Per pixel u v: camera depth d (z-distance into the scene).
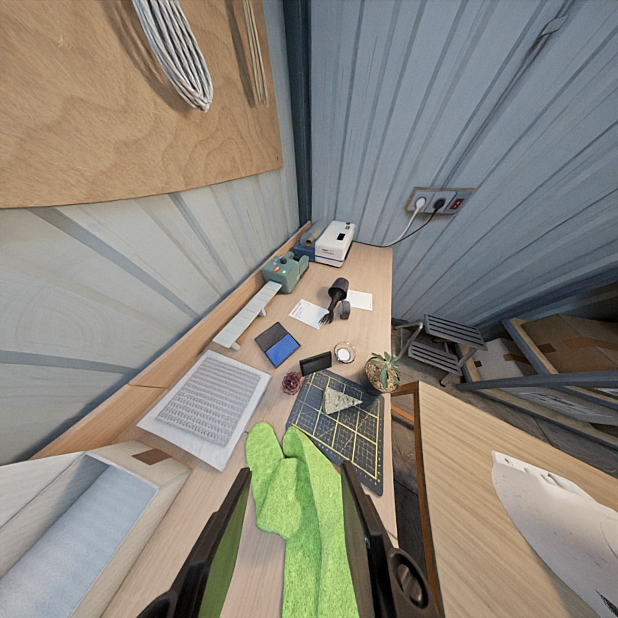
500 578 0.370
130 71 0.293
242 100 0.461
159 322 0.426
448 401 0.545
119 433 0.357
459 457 0.460
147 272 0.363
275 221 0.766
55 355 0.302
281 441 0.342
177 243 0.407
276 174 0.703
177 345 0.401
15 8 0.233
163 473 0.287
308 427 0.355
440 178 0.722
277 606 0.250
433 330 1.016
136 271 0.352
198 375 0.421
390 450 0.338
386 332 0.536
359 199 0.885
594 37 0.504
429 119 0.631
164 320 0.436
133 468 0.280
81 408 0.359
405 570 0.057
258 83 0.440
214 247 0.494
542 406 1.059
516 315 0.995
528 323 0.971
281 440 0.343
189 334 0.422
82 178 0.268
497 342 1.112
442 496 0.416
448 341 1.272
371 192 0.829
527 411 1.054
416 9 0.535
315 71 0.643
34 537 0.288
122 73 0.287
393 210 0.866
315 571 0.256
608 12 0.490
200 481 0.311
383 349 0.492
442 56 0.555
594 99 0.547
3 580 0.280
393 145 0.689
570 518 0.355
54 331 0.292
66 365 0.322
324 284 0.707
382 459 0.327
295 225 0.987
